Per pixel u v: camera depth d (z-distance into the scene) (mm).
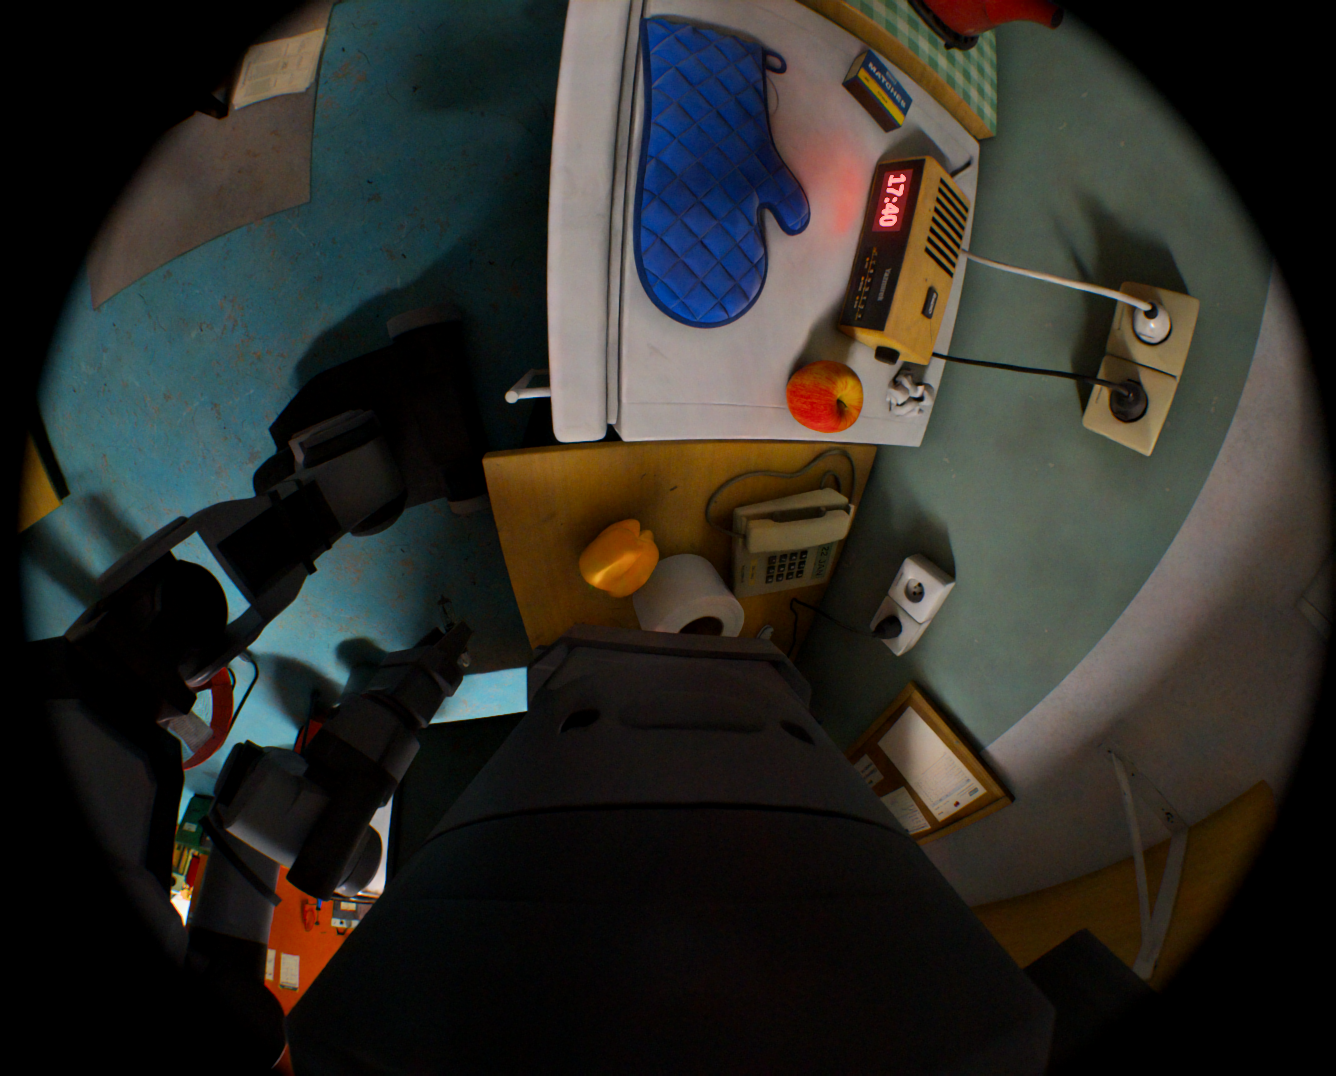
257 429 601
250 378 520
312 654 1067
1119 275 133
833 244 249
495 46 296
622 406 288
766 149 166
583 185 174
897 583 503
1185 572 133
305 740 908
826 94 151
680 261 208
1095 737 213
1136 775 148
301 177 305
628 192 189
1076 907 128
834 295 282
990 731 365
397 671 255
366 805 146
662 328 257
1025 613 327
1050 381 255
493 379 876
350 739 176
